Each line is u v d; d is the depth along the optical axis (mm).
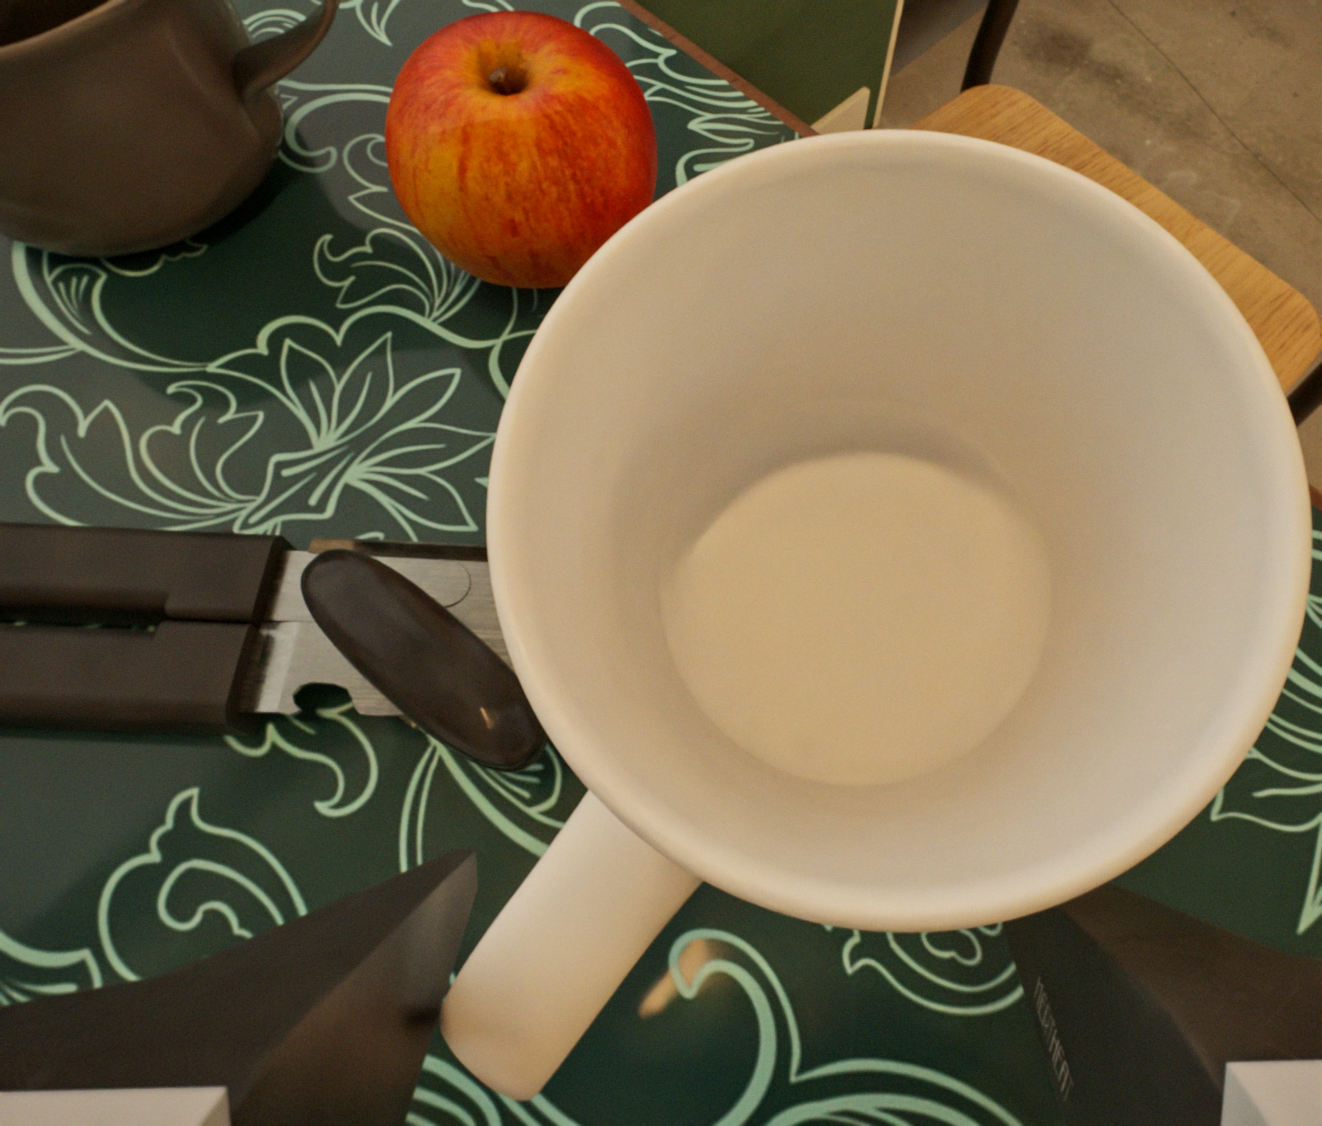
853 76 1203
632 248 100
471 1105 185
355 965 87
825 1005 196
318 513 239
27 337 257
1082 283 110
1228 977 83
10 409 247
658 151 301
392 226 281
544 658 92
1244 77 1436
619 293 103
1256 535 95
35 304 262
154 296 266
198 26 239
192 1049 72
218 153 257
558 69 222
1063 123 725
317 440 248
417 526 239
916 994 198
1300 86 1434
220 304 266
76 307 263
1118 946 91
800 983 198
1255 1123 64
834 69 1156
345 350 261
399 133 222
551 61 224
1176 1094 75
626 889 97
